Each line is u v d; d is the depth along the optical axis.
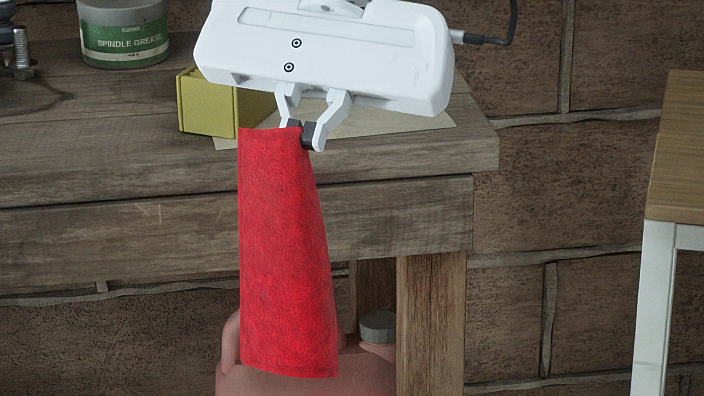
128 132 1.428
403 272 1.468
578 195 1.981
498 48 1.872
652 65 1.918
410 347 1.500
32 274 1.376
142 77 1.572
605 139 1.953
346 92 1.102
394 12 1.100
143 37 1.585
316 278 1.115
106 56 1.588
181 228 1.381
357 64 1.098
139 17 1.573
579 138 1.946
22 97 1.520
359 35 1.111
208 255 1.397
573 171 1.965
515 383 2.083
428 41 1.091
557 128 1.935
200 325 1.972
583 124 1.938
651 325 1.386
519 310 2.042
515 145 1.935
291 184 1.098
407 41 1.101
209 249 1.395
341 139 1.406
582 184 1.975
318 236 1.116
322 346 1.121
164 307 1.952
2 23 1.584
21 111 1.484
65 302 1.916
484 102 1.901
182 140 1.408
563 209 1.987
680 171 1.405
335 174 1.391
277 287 1.118
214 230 1.387
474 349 2.057
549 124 1.931
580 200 1.985
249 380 1.688
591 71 1.907
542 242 2.003
